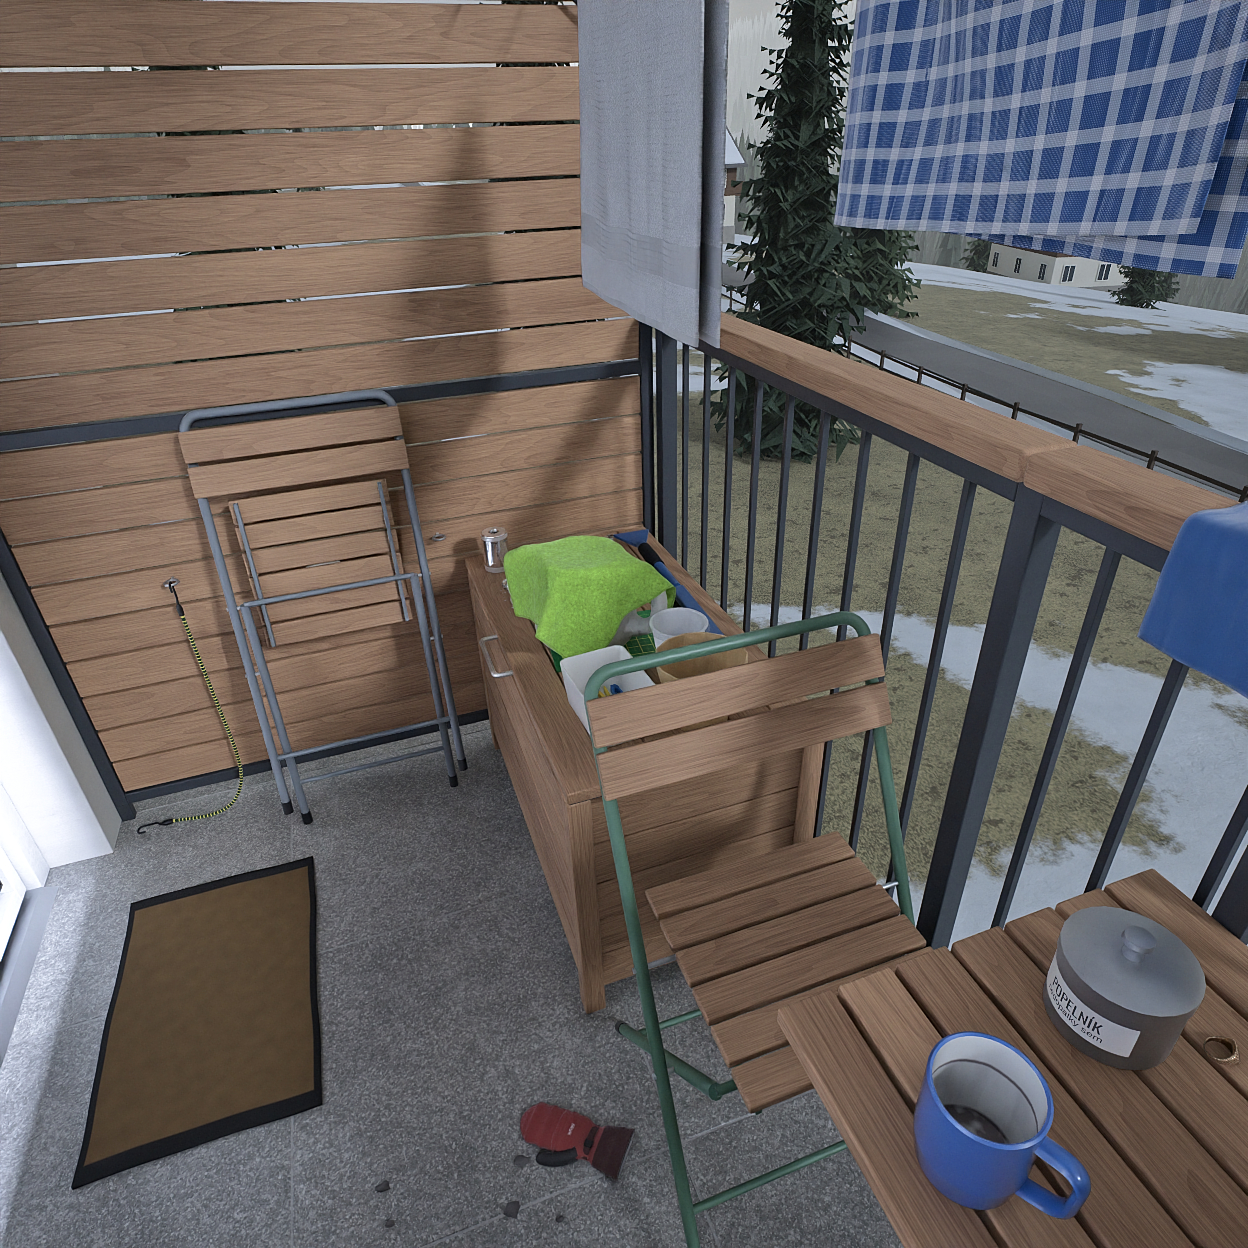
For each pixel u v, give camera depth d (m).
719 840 1.413
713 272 1.078
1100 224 0.649
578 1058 1.446
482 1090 1.402
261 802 2.044
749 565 1.672
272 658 1.930
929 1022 0.704
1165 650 0.756
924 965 0.751
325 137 1.479
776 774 1.380
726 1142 1.317
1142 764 0.857
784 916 1.115
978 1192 0.559
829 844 1.225
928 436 1.021
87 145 1.373
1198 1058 0.667
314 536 1.747
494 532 1.846
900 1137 0.625
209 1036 1.498
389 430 1.717
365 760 2.172
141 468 1.639
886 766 1.161
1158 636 0.761
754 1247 1.191
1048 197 0.687
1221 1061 0.659
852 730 1.127
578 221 1.694
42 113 1.335
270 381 1.642
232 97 1.408
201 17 1.345
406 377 1.727
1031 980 0.734
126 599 1.751
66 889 1.820
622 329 1.835
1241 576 0.679
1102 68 0.619
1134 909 0.795
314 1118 1.371
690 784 1.321
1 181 1.358
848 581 1.330
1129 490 0.777
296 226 1.530
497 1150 1.318
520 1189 1.267
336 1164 1.307
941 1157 0.565
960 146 0.768
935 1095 0.557
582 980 1.471
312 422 1.666
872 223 0.895
